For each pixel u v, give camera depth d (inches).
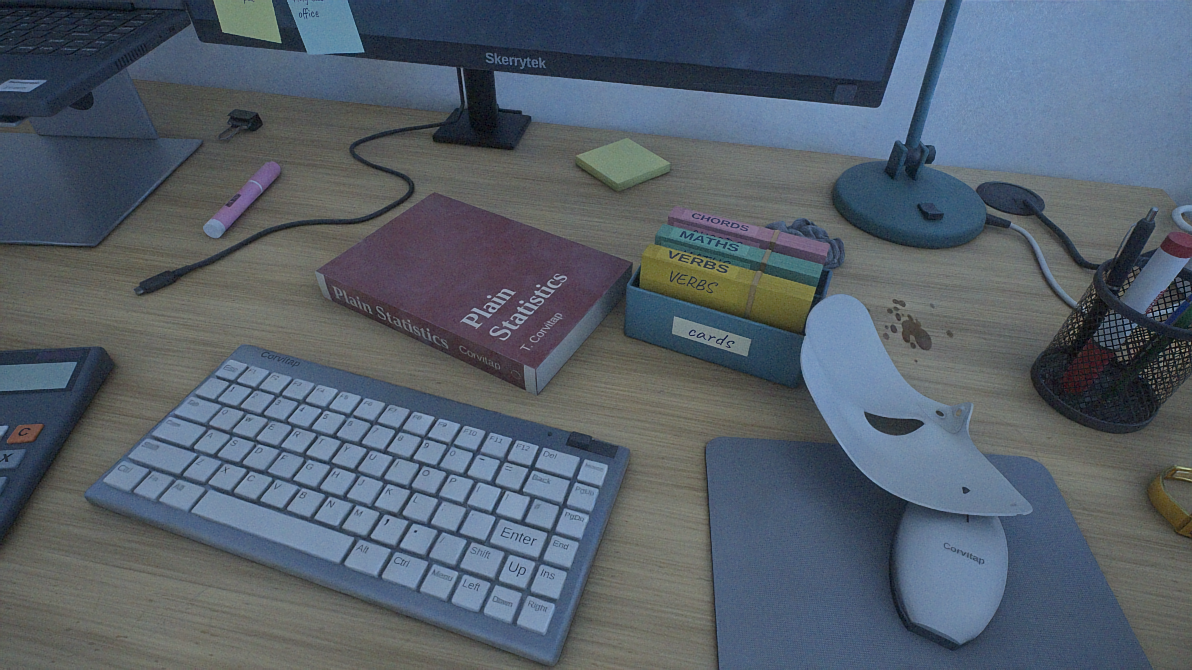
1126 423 17.98
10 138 29.02
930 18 27.36
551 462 16.27
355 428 16.92
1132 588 14.90
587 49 18.58
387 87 34.23
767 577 14.74
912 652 13.59
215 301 21.54
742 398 18.90
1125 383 17.14
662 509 16.14
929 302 22.31
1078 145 29.65
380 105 32.88
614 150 28.98
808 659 13.45
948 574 13.53
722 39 17.71
